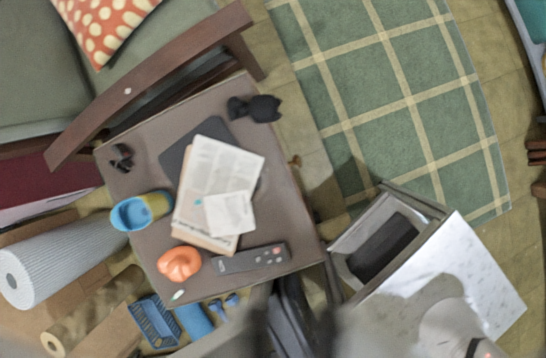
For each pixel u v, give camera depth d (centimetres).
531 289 113.9
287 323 78.3
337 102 110.4
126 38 67.9
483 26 101.9
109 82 73.7
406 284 58.6
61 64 65.7
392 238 89.8
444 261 57.5
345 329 7.2
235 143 56.3
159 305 125.8
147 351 130.7
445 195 111.6
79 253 87.0
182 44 56.2
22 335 71.8
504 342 118.2
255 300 66.3
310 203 115.9
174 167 57.6
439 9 102.5
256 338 7.3
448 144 109.1
